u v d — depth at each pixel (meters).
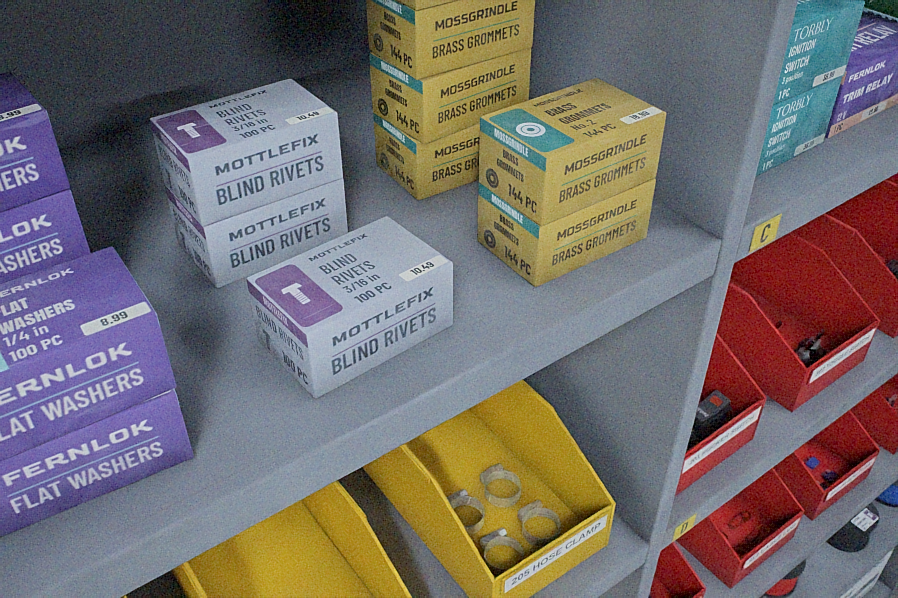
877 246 1.130
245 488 0.414
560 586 0.754
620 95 0.538
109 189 0.628
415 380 0.471
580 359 0.766
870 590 1.883
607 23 0.586
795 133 0.642
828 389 0.942
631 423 0.740
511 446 0.867
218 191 0.500
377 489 0.838
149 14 0.665
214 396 0.462
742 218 0.574
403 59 0.559
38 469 0.381
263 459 0.428
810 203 0.628
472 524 0.801
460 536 0.709
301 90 0.545
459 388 0.478
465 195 0.619
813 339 0.954
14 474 0.376
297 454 0.430
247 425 0.446
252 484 0.416
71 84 0.656
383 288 0.460
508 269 0.550
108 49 0.660
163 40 0.683
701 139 0.557
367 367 0.475
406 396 0.462
